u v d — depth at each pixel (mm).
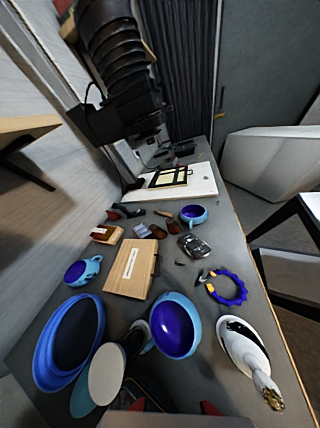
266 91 1111
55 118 221
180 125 1390
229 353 163
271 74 1017
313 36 838
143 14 818
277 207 1196
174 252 350
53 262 384
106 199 622
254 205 1302
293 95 1107
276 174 1074
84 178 506
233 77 1066
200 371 183
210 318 223
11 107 312
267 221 500
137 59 273
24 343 290
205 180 560
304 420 137
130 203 662
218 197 472
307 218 303
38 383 210
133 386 172
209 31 829
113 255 414
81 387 176
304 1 741
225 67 1022
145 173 968
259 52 930
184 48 904
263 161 1134
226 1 777
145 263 311
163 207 536
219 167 1814
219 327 206
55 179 401
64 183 428
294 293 538
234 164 1499
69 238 435
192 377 181
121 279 298
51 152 394
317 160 790
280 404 96
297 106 1169
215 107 1275
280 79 1034
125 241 395
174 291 275
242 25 842
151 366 202
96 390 141
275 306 703
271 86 1079
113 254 418
